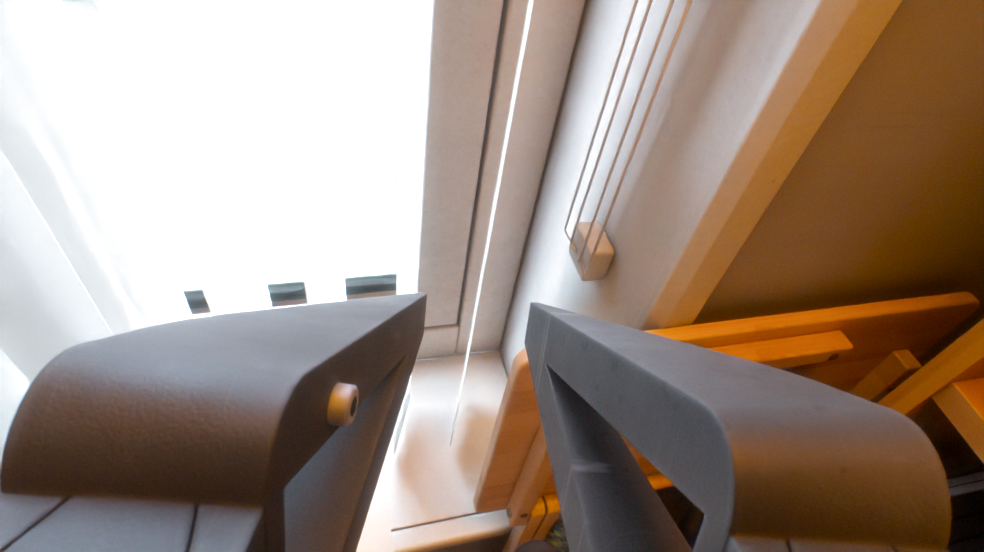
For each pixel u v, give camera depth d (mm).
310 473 84
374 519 406
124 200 463
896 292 576
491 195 687
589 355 84
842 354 528
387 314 87
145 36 342
